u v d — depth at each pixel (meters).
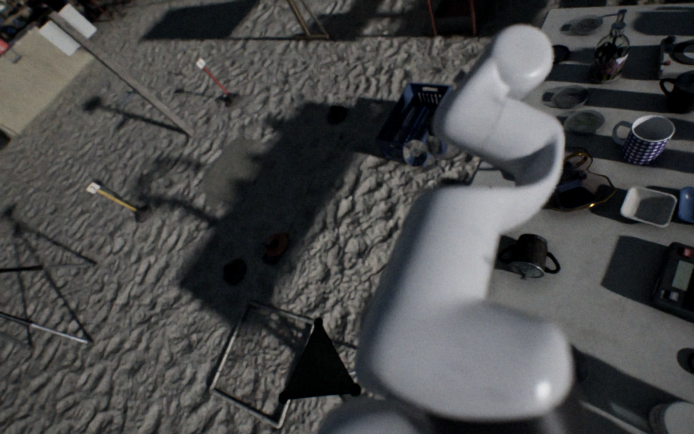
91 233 3.061
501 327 0.203
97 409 2.013
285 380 1.656
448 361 0.198
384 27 2.910
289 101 2.892
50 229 3.417
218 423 1.676
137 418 1.872
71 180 3.820
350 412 0.268
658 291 0.654
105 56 2.500
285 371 1.680
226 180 2.662
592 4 2.128
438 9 2.530
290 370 1.672
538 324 0.207
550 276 0.773
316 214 2.124
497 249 0.851
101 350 2.252
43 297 2.843
